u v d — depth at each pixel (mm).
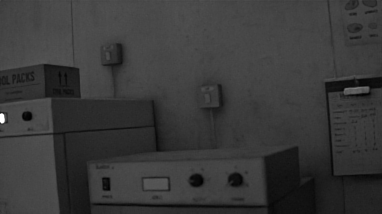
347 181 1659
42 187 1444
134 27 2035
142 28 2018
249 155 1239
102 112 1655
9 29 2366
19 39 2332
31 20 2297
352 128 1630
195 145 1914
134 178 1368
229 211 1245
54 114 1434
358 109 1621
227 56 1854
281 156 1334
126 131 1778
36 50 2280
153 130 1952
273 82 1776
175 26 1951
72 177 1484
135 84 2033
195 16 1912
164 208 1327
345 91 1631
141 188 1359
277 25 1768
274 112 1775
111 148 1685
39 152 1448
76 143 1516
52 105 1430
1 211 1529
